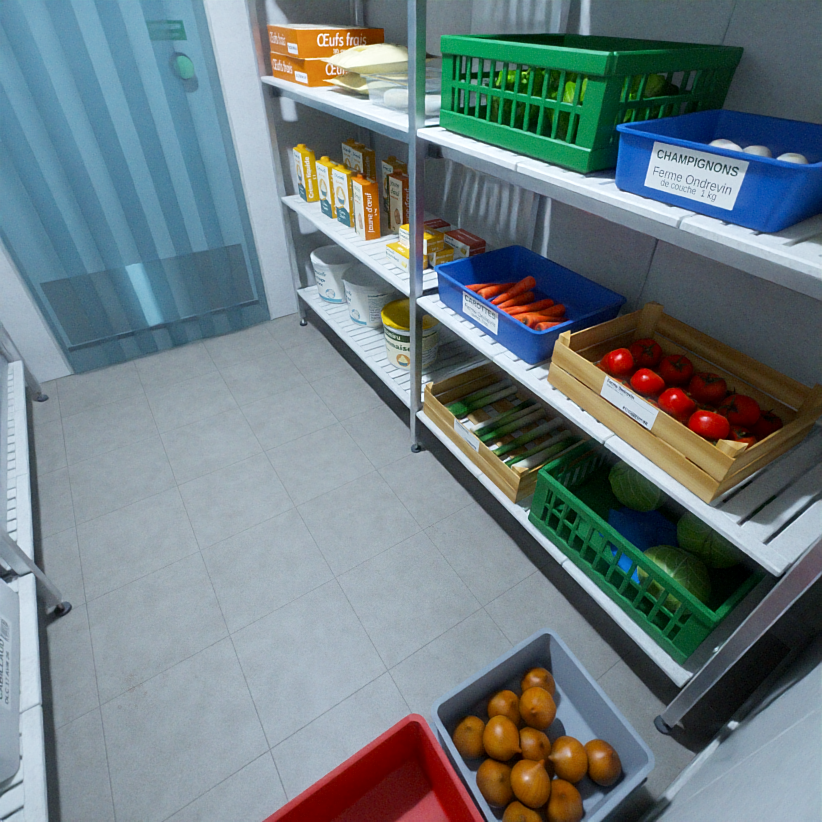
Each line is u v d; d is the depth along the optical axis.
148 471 1.685
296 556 1.440
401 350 1.765
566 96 0.867
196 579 1.378
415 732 0.900
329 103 1.402
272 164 1.980
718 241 0.641
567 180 0.809
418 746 0.928
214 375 2.115
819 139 0.768
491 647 1.248
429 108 1.197
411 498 1.615
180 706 1.132
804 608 1.199
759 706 0.985
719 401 0.951
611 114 0.784
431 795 0.922
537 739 0.937
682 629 0.984
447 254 1.524
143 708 1.128
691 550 1.157
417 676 1.192
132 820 0.975
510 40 1.064
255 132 1.989
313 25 1.659
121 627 1.270
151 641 1.244
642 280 1.261
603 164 0.832
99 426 1.855
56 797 1.001
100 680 1.172
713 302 1.126
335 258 2.130
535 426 1.594
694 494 0.841
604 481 1.405
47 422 1.867
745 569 1.194
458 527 1.529
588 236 1.354
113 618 1.288
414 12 0.973
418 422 1.687
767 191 0.607
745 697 1.169
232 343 2.311
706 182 0.659
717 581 1.168
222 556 1.436
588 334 1.056
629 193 0.758
